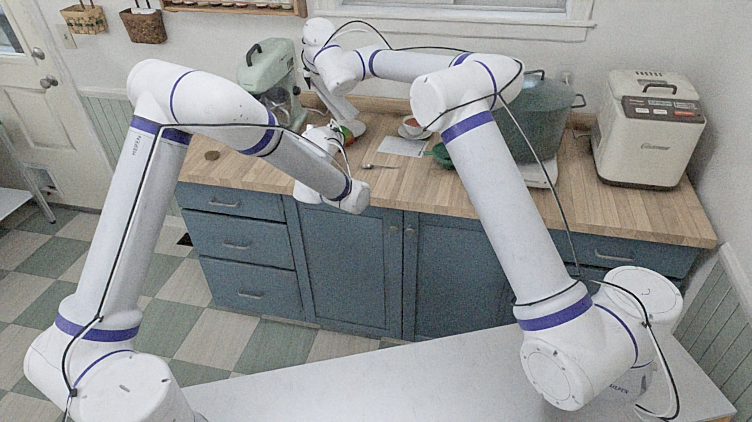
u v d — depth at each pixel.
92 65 2.280
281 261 1.918
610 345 0.916
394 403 1.115
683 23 1.574
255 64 1.642
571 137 1.825
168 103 0.889
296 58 1.996
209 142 1.877
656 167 1.475
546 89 1.463
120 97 2.352
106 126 2.511
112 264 0.922
